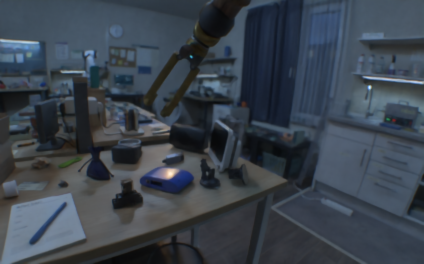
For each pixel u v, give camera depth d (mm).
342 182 1841
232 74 3796
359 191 1709
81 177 605
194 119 4781
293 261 1206
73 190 528
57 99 2893
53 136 758
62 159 720
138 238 401
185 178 604
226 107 3134
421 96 1585
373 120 1891
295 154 2628
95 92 1042
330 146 1912
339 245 1338
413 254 1203
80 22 3249
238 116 3173
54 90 3112
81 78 734
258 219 756
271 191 657
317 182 2131
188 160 824
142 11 3833
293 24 2513
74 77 717
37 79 3078
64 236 353
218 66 4109
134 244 399
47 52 3081
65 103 845
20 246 307
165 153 882
